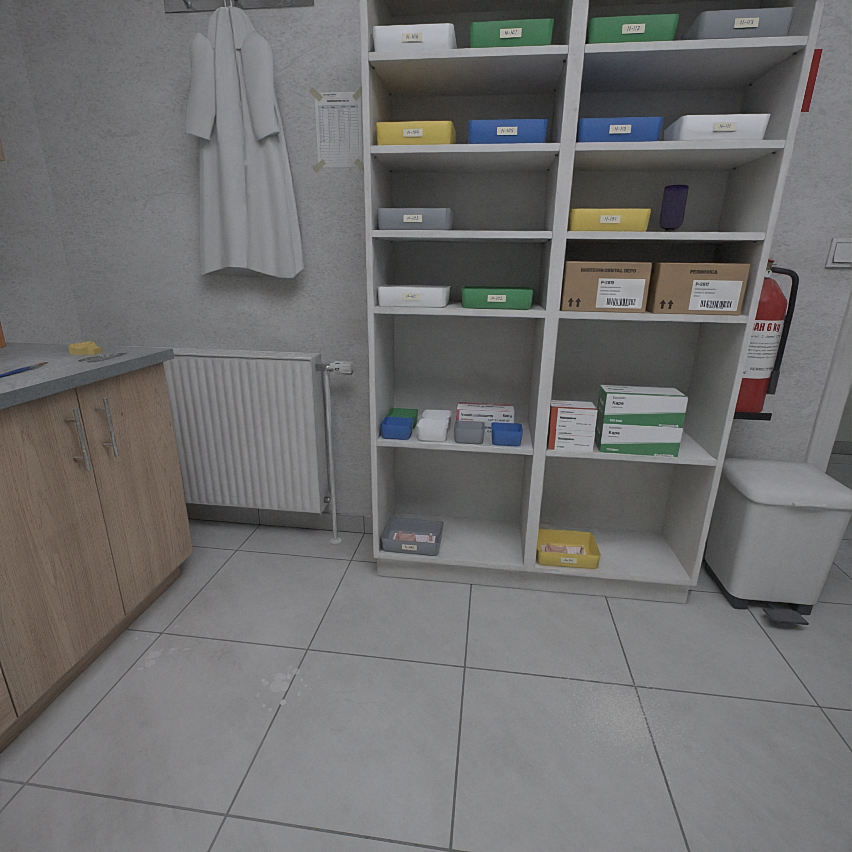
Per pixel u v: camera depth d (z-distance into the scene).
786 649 1.434
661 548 1.721
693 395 1.606
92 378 1.184
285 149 1.544
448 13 1.409
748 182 1.325
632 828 0.972
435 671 1.339
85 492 1.219
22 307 1.663
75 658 1.216
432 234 1.328
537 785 1.050
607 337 1.630
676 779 1.066
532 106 1.453
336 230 1.664
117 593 1.345
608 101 1.425
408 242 1.618
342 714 1.208
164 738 1.141
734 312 1.297
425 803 1.012
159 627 1.484
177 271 1.780
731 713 1.226
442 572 1.703
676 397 1.387
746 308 1.300
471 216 1.568
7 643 1.037
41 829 0.956
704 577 1.761
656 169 1.446
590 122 1.212
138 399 1.385
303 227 1.675
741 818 0.992
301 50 1.511
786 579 1.531
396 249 1.629
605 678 1.324
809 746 1.144
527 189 1.523
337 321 1.761
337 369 1.706
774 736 1.167
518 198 1.534
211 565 1.789
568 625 1.517
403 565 1.715
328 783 1.048
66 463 1.159
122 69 1.594
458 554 1.668
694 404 1.595
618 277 1.308
